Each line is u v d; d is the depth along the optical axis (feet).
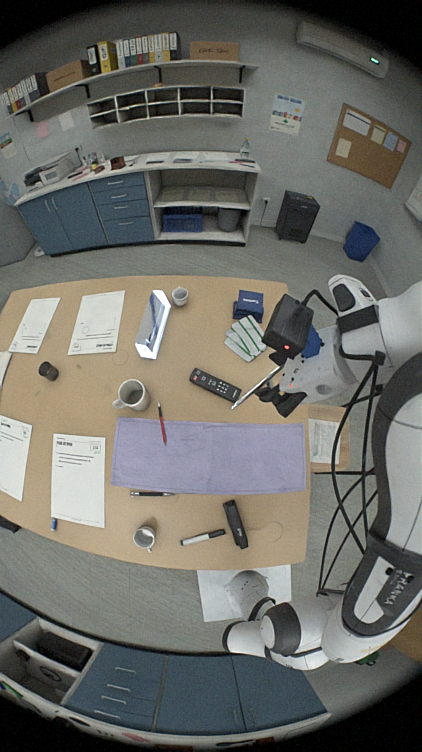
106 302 2.771
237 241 6.463
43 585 2.894
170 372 2.384
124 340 2.544
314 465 2.868
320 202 5.877
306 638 0.424
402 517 0.228
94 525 1.744
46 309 2.780
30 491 1.839
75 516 1.769
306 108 2.702
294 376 0.889
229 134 4.131
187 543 1.675
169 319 2.646
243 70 1.918
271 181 5.559
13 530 3.199
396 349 0.465
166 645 2.437
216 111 3.381
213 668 1.697
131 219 5.676
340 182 4.834
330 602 0.570
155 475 1.977
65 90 1.807
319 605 0.576
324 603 0.577
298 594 2.974
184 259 6.528
